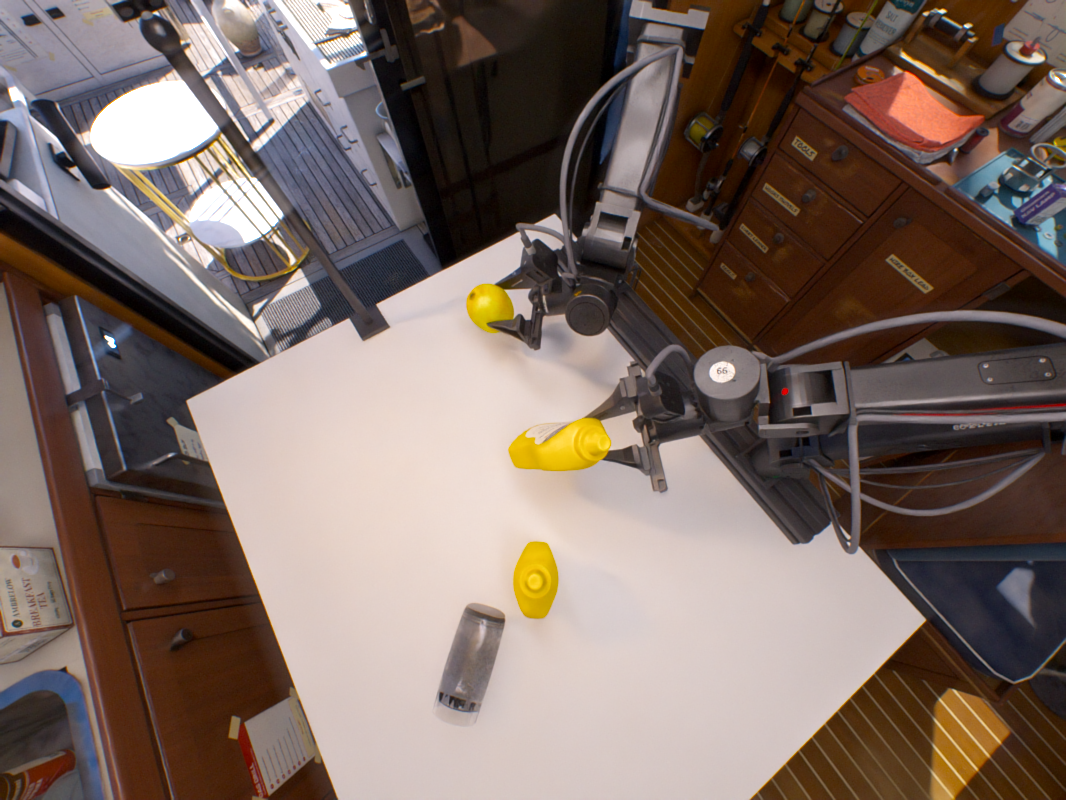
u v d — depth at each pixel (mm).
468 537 645
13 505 620
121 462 709
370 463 689
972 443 420
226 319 1528
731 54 1432
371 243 1974
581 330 538
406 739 547
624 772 536
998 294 931
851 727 1262
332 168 2165
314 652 584
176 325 1074
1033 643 970
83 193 1101
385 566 628
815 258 1257
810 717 560
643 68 422
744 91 1635
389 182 1767
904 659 1186
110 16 2226
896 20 1115
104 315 889
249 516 655
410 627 597
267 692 777
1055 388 318
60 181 1031
